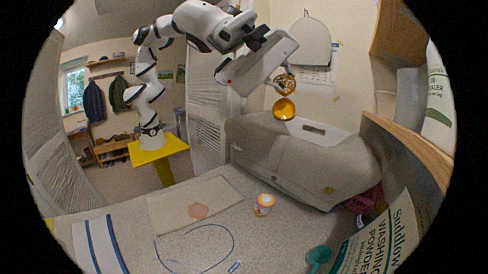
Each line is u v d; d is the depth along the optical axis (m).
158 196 0.304
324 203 0.222
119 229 0.145
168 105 2.133
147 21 0.808
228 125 0.431
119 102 1.369
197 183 0.394
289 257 0.155
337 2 0.185
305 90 0.536
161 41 0.378
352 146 0.271
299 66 0.515
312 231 0.218
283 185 0.304
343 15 0.218
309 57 0.424
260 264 0.146
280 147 0.291
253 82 0.226
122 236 0.130
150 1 0.435
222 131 0.781
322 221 0.243
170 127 1.997
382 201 0.142
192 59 0.887
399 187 0.130
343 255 0.093
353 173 0.170
